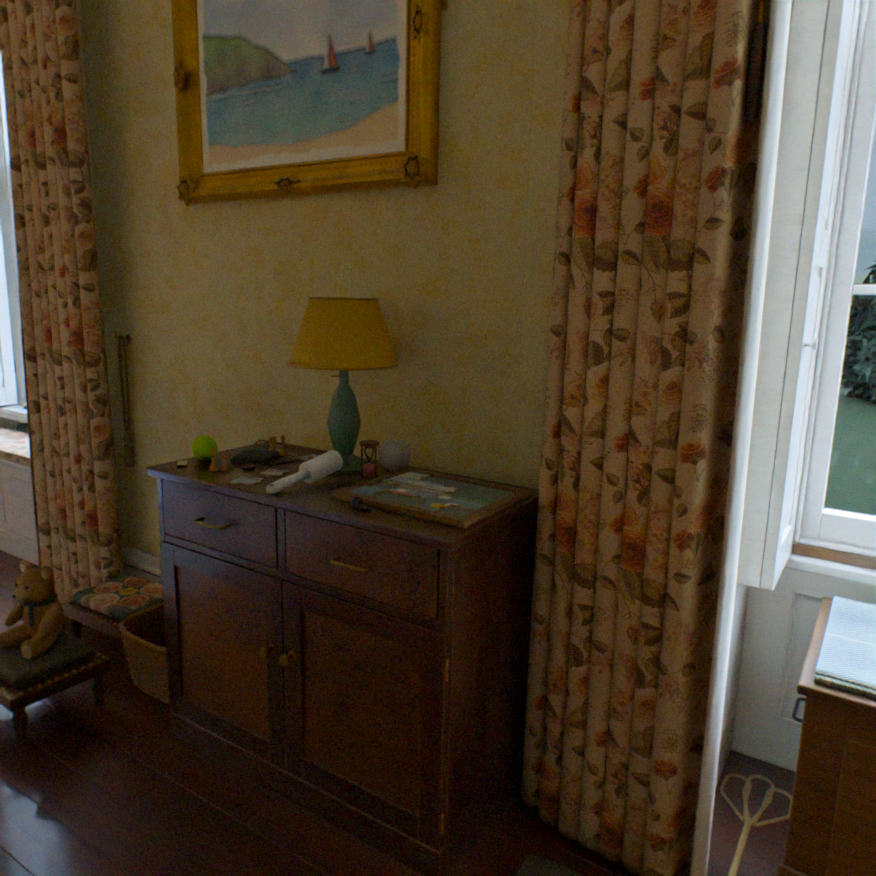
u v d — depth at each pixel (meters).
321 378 2.067
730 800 1.775
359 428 1.834
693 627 1.387
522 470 1.747
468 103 1.679
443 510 1.475
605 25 1.317
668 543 1.388
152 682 2.228
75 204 2.347
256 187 2.021
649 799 1.478
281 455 1.953
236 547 1.693
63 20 2.235
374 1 1.751
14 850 1.563
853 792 1.332
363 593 1.488
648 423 1.373
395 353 1.907
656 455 1.375
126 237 2.468
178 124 2.157
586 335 1.432
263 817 1.679
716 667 1.374
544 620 1.622
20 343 3.737
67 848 1.572
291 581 1.607
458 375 1.808
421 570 1.393
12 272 3.674
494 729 1.633
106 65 2.387
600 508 1.467
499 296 1.710
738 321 1.320
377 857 1.568
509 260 1.682
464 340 1.782
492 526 1.456
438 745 1.437
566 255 1.450
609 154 1.342
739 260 1.298
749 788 1.807
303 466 1.679
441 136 1.731
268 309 2.143
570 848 1.607
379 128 1.799
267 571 1.647
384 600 1.458
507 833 1.647
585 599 1.510
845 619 1.576
